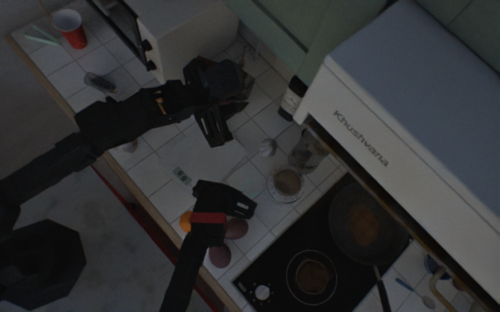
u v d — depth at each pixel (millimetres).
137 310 867
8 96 1297
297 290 950
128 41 1083
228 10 998
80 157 493
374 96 278
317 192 1060
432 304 990
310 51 473
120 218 936
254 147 1081
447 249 327
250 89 1064
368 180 370
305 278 963
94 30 1143
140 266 902
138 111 491
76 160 493
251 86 1057
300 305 938
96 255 897
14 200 492
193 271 593
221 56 1178
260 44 1160
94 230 916
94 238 910
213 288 926
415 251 1041
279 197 951
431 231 328
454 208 284
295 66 522
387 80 285
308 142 911
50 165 498
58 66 1081
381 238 1028
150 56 992
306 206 1040
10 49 1154
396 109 277
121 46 1137
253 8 510
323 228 1019
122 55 1126
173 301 556
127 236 923
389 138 291
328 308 945
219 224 637
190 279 583
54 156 500
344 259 997
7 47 1141
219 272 943
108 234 918
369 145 317
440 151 269
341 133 339
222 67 502
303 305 939
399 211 363
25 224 898
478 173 267
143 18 883
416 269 1022
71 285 858
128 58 1125
